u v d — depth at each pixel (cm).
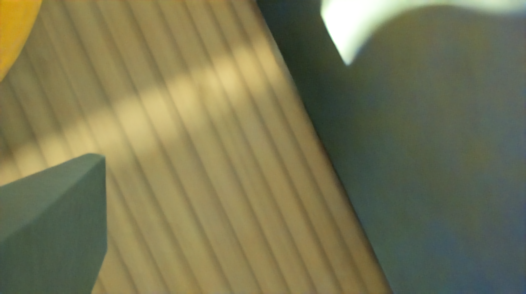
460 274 17.8
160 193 16.4
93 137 16.4
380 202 19.9
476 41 15.1
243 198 17.0
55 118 16.3
